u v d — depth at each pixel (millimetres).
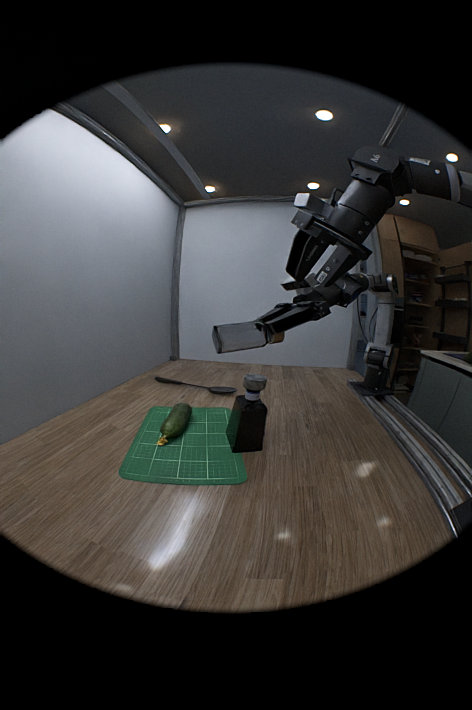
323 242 189
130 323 717
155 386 678
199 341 1067
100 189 391
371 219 157
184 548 106
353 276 396
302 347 970
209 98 266
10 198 138
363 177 120
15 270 245
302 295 360
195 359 1089
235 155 909
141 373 803
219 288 998
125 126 410
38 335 340
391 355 509
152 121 228
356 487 203
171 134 604
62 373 415
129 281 678
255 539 128
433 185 71
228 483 249
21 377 286
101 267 525
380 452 281
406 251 1436
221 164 1036
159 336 942
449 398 508
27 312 302
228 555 98
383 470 225
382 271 1063
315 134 543
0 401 215
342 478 235
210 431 416
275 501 204
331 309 911
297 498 206
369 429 378
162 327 965
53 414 362
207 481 252
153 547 98
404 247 1457
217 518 171
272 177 1202
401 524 81
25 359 302
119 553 69
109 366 610
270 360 1012
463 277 884
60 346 411
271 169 1077
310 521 151
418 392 770
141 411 487
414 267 1682
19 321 283
